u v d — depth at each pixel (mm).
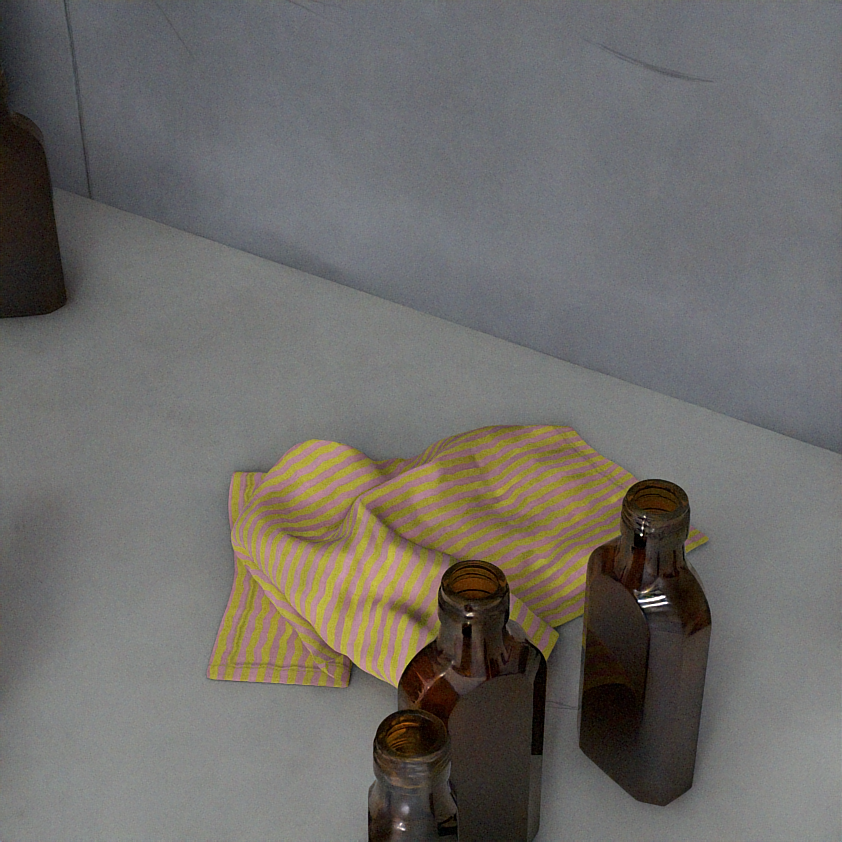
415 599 952
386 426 1084
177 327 1159
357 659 928
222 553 1003
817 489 1039
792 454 1062
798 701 919
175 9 1191
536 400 1101
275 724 910
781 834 857
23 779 885
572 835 858
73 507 1032
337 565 943
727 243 1070
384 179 1178
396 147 1158
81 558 1001
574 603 970
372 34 1121
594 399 1101
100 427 1085
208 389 1111
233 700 922
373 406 1098
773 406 1116
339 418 1090
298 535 974
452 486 1010
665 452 1064
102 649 950
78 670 939
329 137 1182
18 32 1276
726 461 1058
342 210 1210
